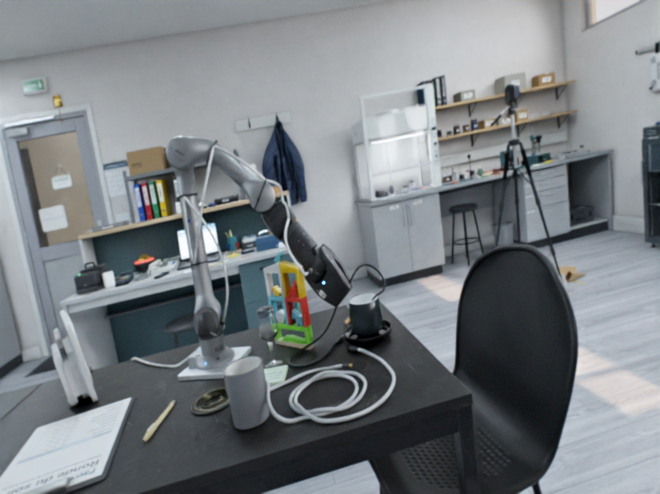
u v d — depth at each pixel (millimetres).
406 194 4423
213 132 4690
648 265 3570
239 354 1116
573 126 5318
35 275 4545
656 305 2829
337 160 4954
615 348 2416
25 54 4265
